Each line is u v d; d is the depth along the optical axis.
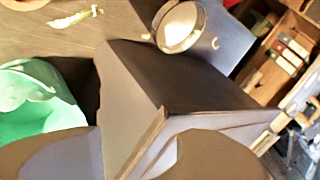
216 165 0.055
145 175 0.322
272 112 0.520
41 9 0.306
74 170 0.082
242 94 0.559
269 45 1.749
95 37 0.402
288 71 1.654
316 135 9.802
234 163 0.056
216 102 0.404
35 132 0.433
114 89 0.358
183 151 0.064
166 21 0.295
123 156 0.328
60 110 0.449
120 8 0.388
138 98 0.317
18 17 0.291
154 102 0.303
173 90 0.350
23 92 0.280
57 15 0.329
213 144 0.073
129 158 0.284
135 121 0.312
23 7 0.247
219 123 0.346
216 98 0.423
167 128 0.258
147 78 0.342
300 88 1.480
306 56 1.547
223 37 0.622
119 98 0.345
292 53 1.633
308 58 1.620
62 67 0.405
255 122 0.483
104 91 0.382
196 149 0.066
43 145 0.066
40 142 0.069
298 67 1.599
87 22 0.371
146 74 0.350
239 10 1.869
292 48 1.625
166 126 0.254
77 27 0.366
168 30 0.309
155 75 0.365
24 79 0.301
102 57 0.398
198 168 0.053
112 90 0.362
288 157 4.561
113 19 0.396
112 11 0.383
